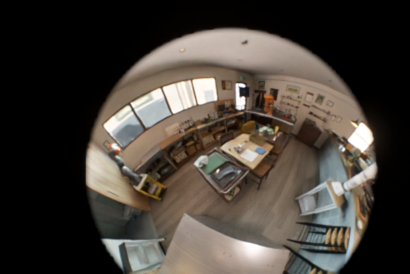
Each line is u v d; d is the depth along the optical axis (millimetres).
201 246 431
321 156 1727
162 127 1383
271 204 1261
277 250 366
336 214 466
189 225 532
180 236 468
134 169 992
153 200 1405
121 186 680
